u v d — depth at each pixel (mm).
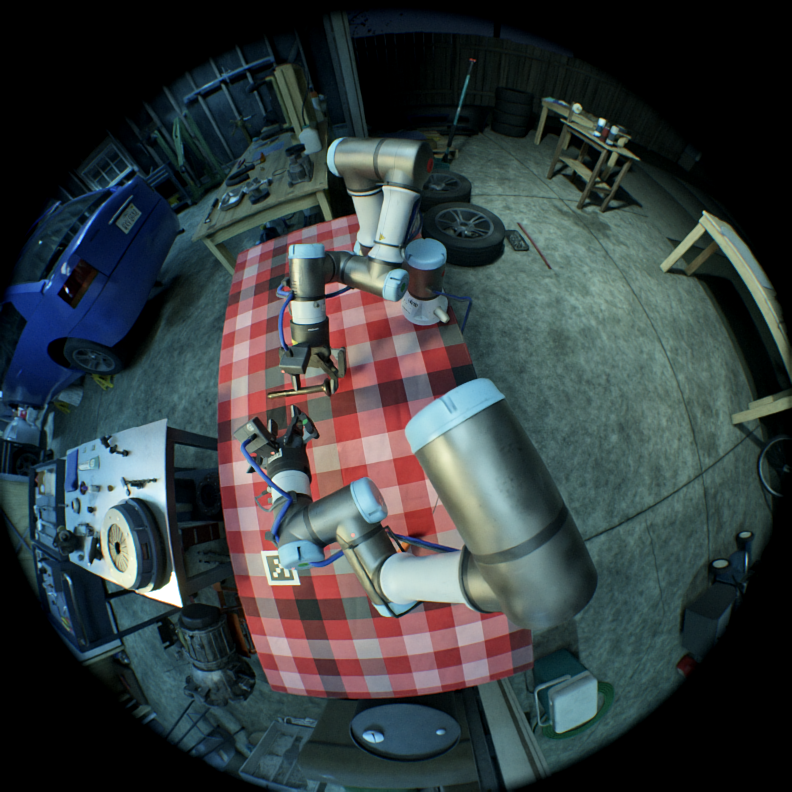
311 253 338
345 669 415
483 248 1393
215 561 1186
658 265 1484
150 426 505
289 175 819
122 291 1070
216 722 759
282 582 492
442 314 580
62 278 624
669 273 1450
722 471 929
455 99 2995
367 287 409
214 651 574
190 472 1150
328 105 2065
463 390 140
